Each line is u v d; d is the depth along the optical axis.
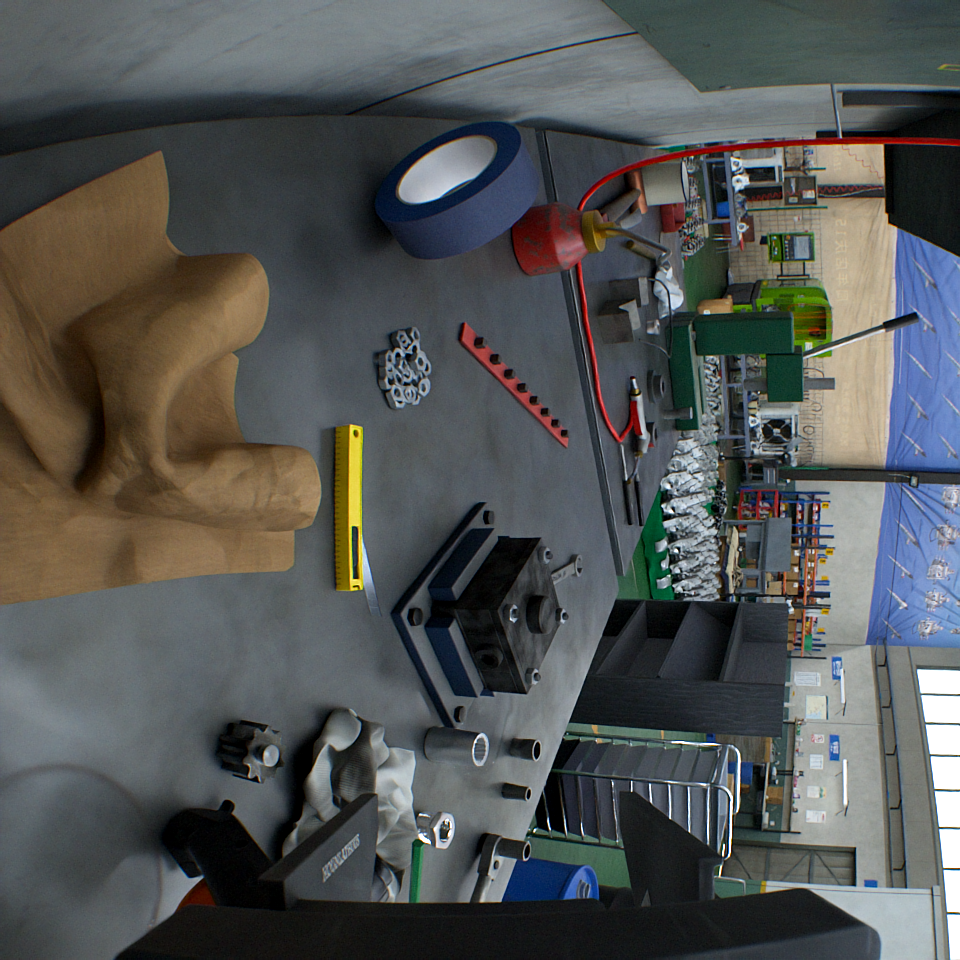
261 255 0.284
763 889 6.221
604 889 2.102
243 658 0.305
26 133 0.147
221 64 0.191
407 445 0.451
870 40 0.301
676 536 4.817
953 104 0.578
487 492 0.584
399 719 0.456
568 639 0.820
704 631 3.227
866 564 14.634
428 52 0.284
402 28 0.230
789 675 15.813
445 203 0.342
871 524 13.902
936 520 13.368
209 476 0.210
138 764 0.235
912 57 0.341
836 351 11.540
